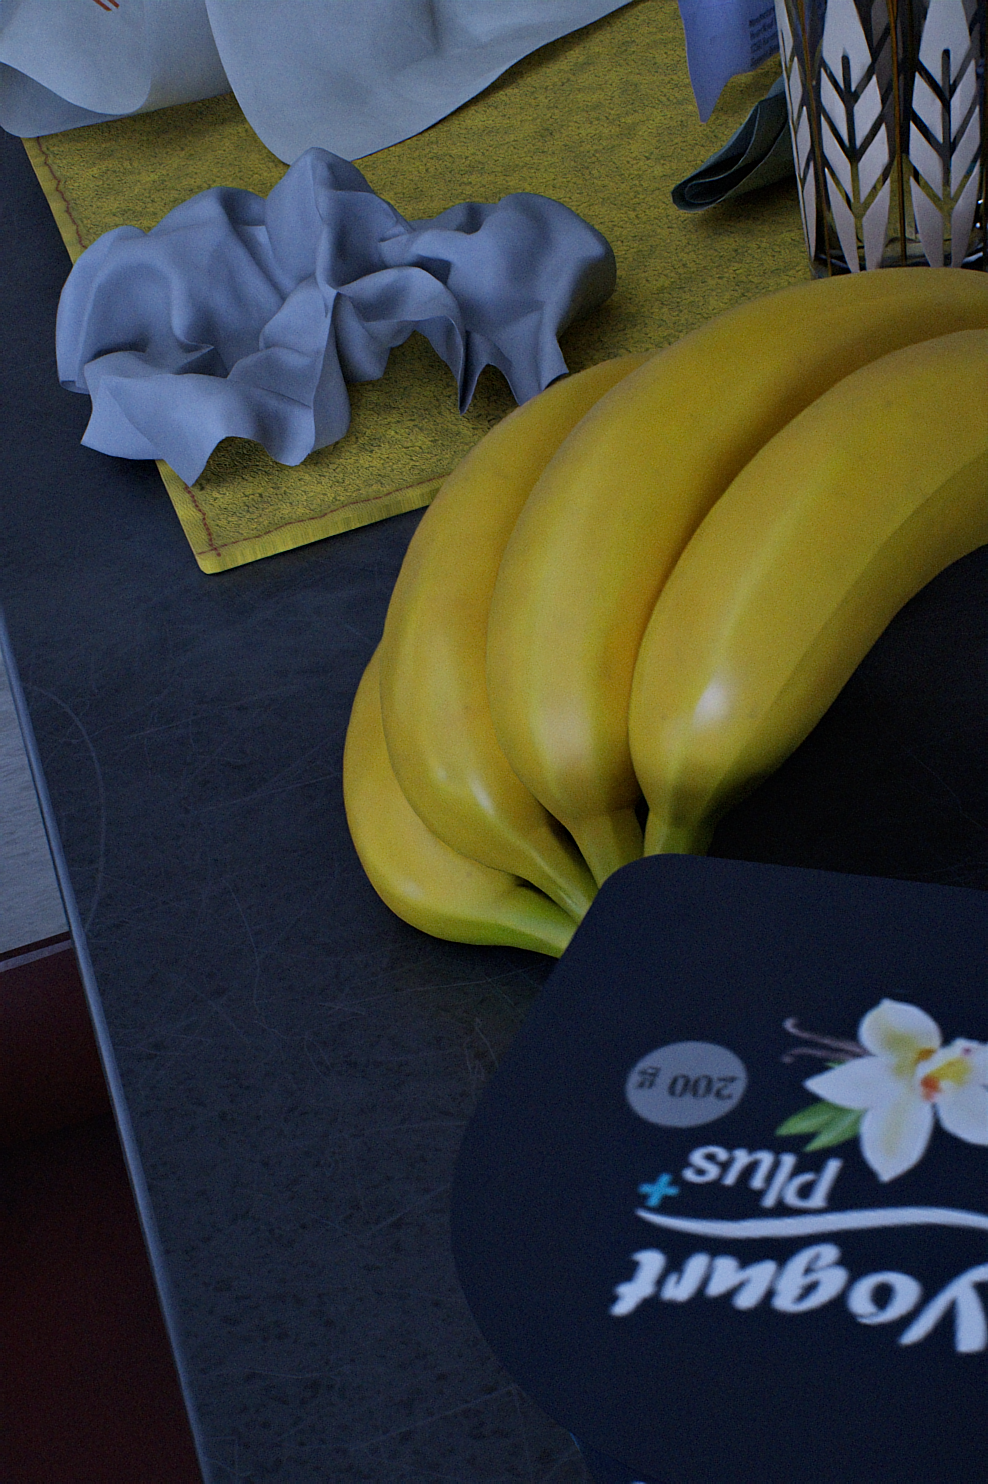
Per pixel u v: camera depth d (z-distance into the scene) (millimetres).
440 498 434
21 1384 1459
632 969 325
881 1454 252
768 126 640
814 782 452
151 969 443
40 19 813
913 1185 282
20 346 704
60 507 610
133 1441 1405
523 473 432
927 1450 251
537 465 434
